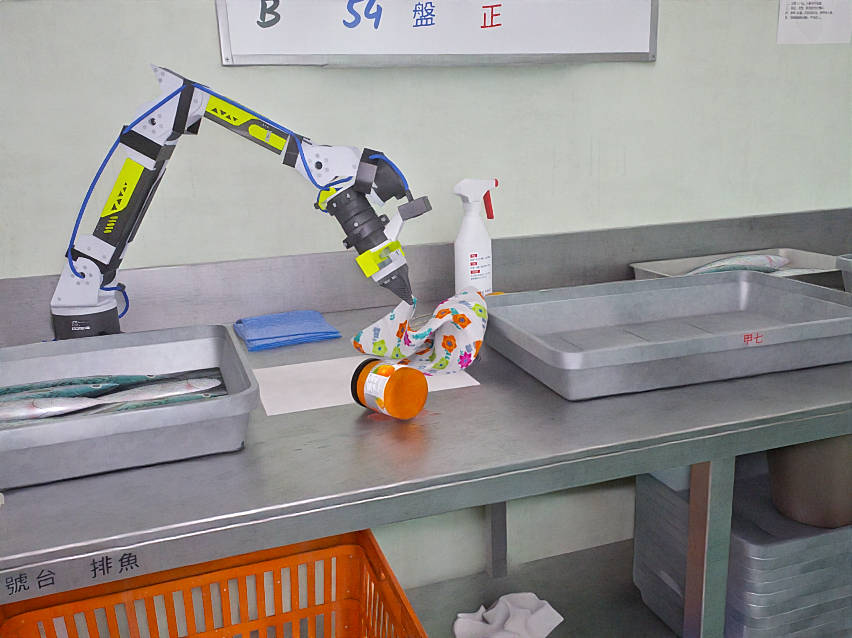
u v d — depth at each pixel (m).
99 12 1.303
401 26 1.452
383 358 1.212
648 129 1.694
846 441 1.392
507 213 1.631
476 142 1.571
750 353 1.043
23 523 0.734
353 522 0.779
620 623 1.584
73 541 0.697
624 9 1.591
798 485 1.453
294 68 1.423
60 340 1.096
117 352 1.117
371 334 1.211
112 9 1.308
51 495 0.789
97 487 0.802
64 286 1.182
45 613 1.282
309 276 1.498
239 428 0.864
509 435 0.895
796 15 1.748
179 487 0.795
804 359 1.080
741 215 1.829
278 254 1.492
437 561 1.776
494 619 1.544
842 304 1.219
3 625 1.245
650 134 1.699
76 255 1.169
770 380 1.051
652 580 1.556
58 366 1.092
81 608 1.299
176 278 1.418
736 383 1.043
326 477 0.804
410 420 0.952
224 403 0.834
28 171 1.323
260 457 0.860
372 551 1.354
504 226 1.635
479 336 1.126
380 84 1.481
